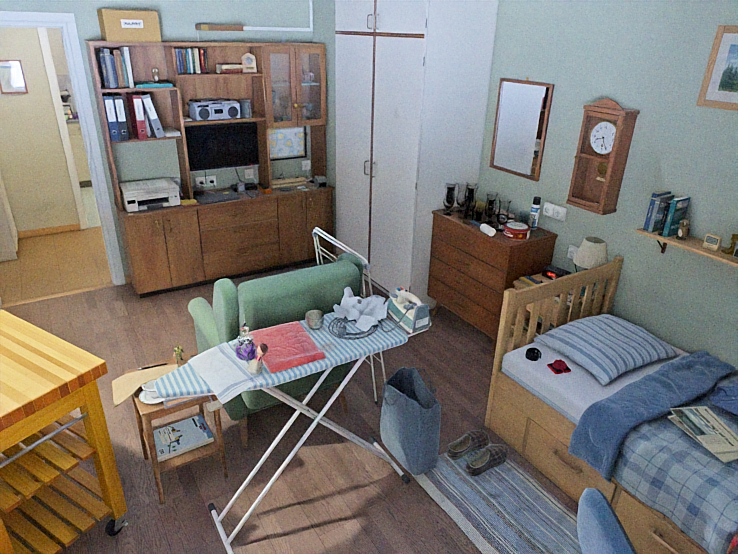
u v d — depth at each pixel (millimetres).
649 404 2349
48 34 6575
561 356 2797
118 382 2470
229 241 4517
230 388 1908
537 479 2701
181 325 3990
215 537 2351
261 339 2199
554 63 3272
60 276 4701
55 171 5440
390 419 2716
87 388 2023
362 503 2538
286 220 4729
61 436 2174
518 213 3781
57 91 5185
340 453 2832
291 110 4491
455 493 2600
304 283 2430
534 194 3620
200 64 4144
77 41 3768
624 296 3188
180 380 1946
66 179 5520
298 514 2472
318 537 2363
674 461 2098
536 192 3602
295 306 2452
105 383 3330
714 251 2585
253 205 4509
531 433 2736
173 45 3850
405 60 3565
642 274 3058
